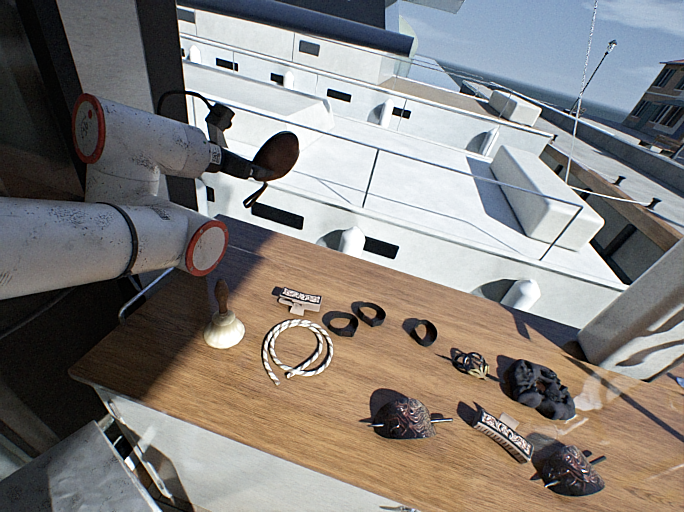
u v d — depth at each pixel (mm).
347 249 2800
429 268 3007
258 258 841
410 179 3781
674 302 678
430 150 5147
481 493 490
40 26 436
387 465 495
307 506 666
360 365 636
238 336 619
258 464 581
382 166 3953
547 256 2875
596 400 691
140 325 602
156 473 855
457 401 616
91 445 510
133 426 644
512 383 662
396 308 797
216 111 445
